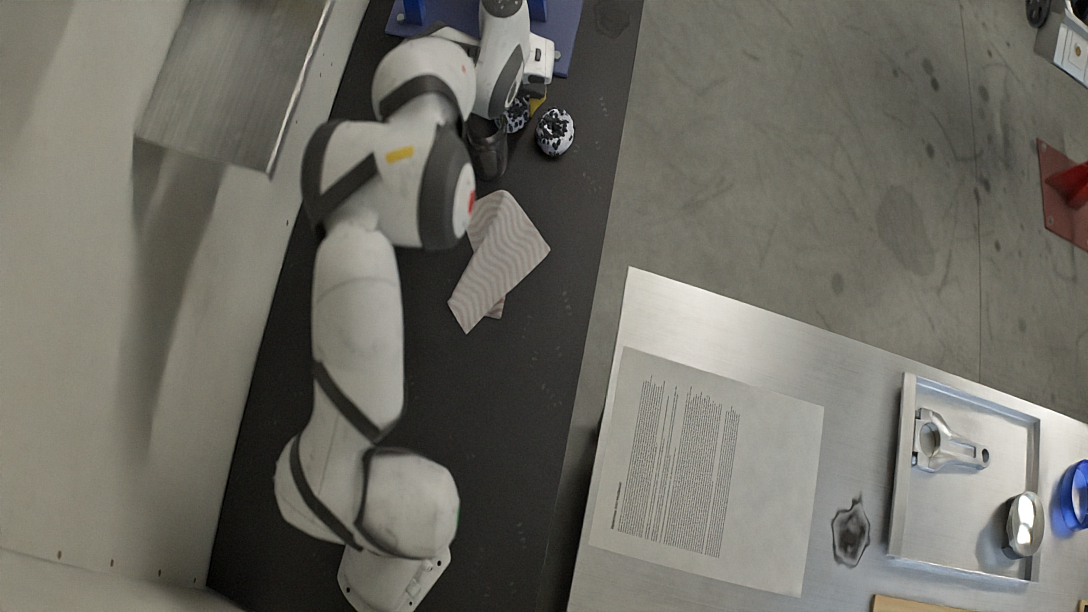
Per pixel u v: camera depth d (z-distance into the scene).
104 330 0.787
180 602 0.955
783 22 2.628
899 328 2.292
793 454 1.254
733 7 2.638
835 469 1.246
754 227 2.384
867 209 2.413
